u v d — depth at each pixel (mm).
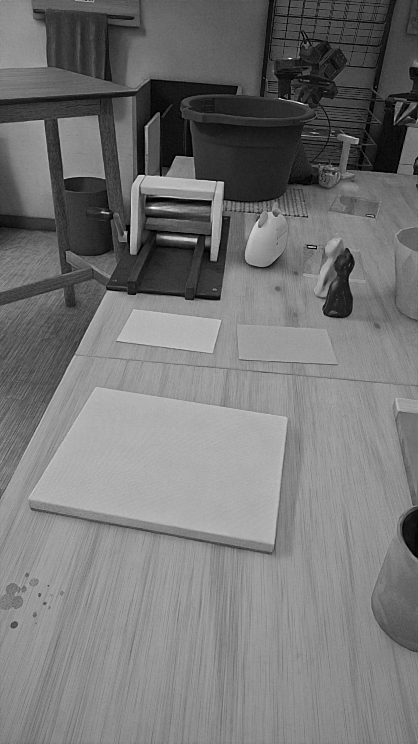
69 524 569
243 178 1406
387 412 756
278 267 1133
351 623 498
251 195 1436
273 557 551
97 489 587
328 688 450
